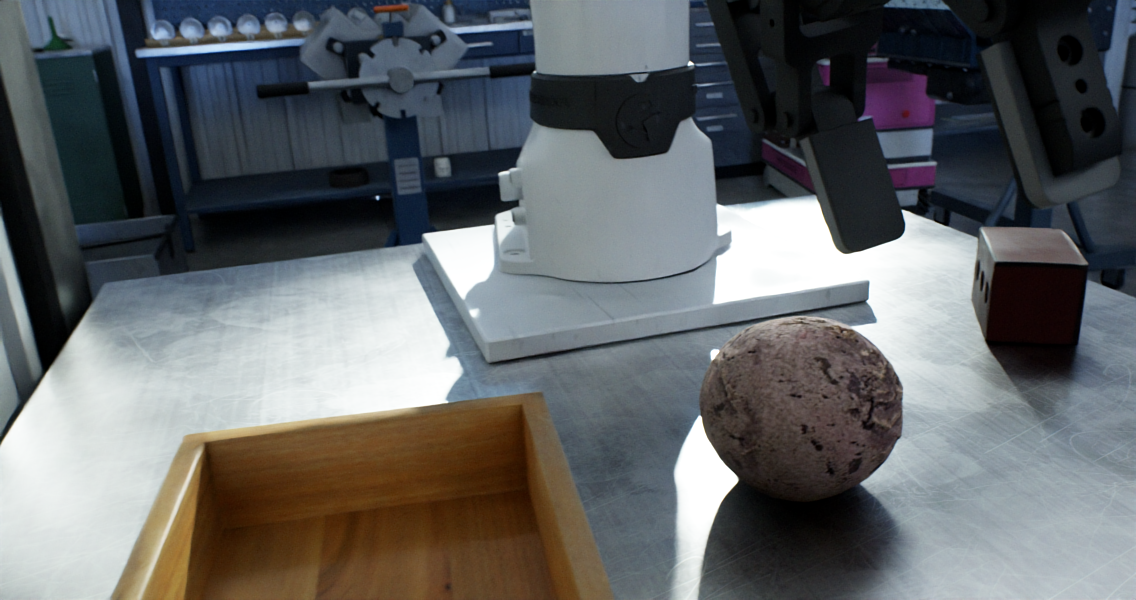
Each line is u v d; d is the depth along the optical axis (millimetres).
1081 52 198
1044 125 201
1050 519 386
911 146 3990
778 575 362
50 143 722
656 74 623
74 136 4223
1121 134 199
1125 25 6005
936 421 471
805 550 376
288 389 554
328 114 4923
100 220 4365
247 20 4072
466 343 606
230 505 392
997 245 570
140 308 711
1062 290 538
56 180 723
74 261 741
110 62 4493
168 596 312
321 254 4110
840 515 398
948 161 5161
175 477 354
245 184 4651
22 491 457
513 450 406
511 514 394
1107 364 523
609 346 588
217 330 656
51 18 4261
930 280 670
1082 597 340
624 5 604
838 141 278
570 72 628
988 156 5225
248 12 4669
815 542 381
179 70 4604
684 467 443
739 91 304
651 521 402
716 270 668
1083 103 197
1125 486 406
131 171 4614
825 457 375
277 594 351
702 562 372
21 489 459
